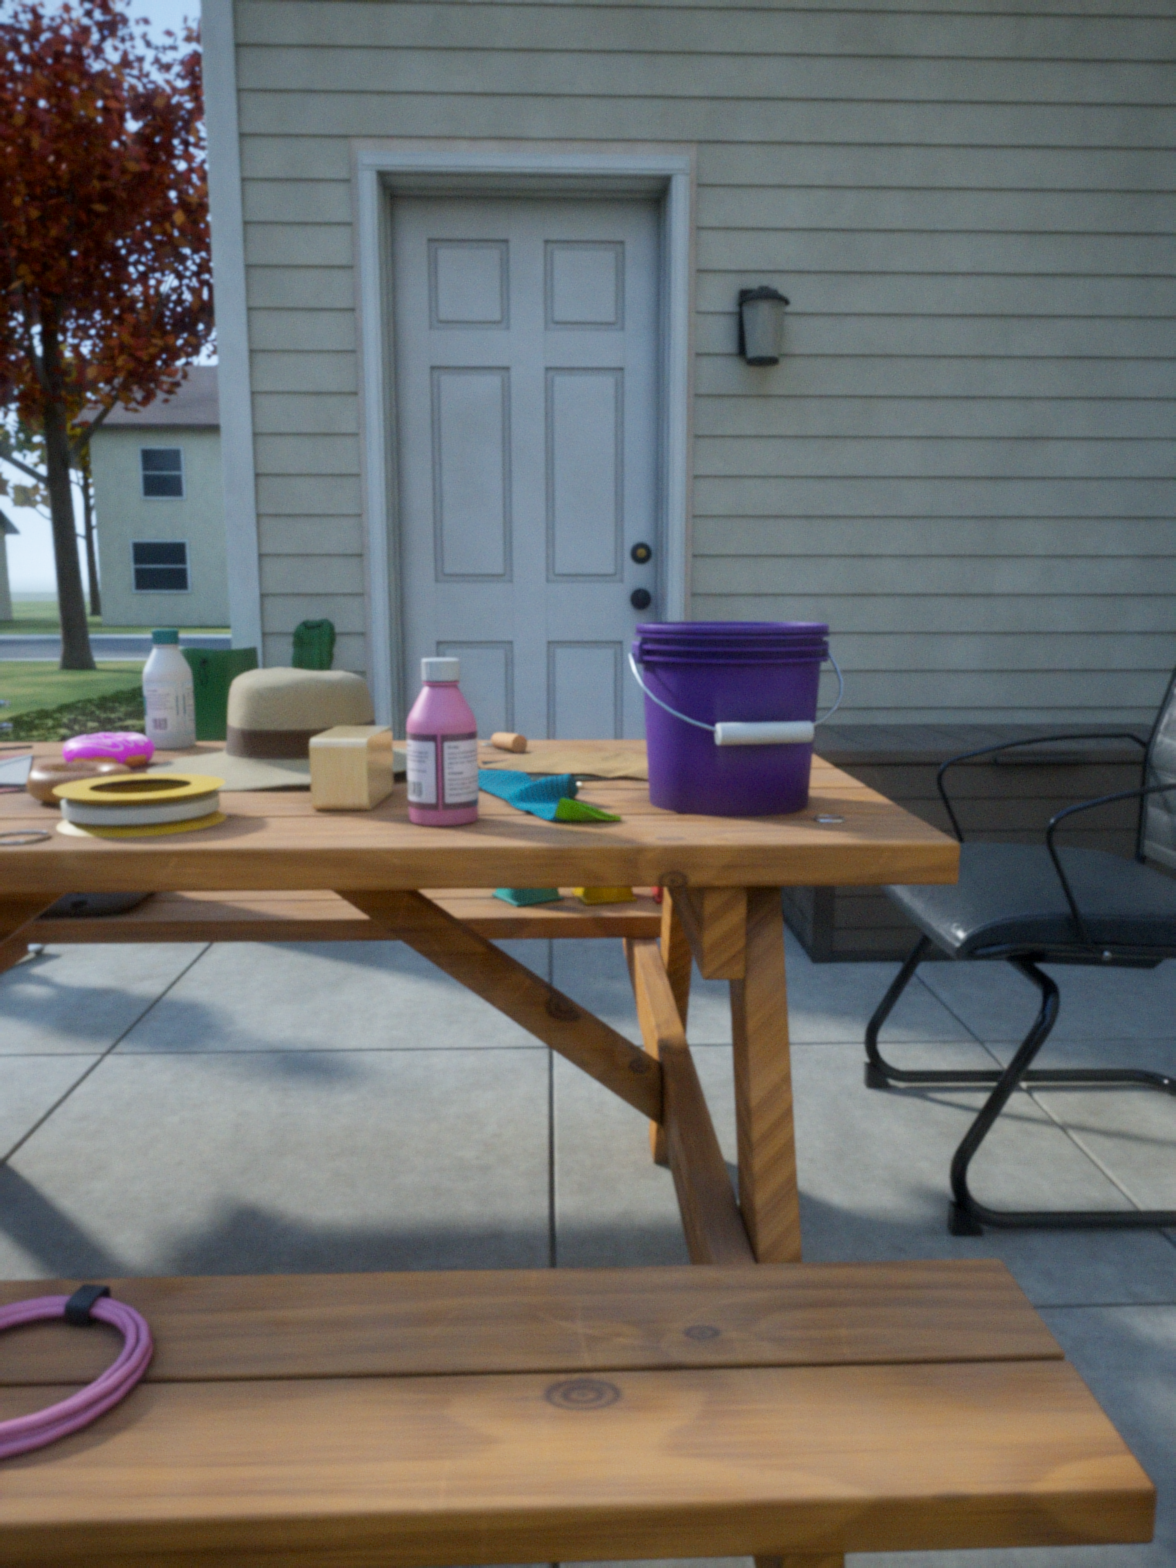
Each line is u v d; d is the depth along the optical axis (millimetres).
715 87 3338
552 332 3561
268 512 3480
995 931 1736
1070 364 3507
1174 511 3586
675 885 1010
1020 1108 2217
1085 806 1683
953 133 3383
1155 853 2154
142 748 1435
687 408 3486
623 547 3676
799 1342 822
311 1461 709
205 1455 714
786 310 3444
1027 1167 1989
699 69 3331
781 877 1012
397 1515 671
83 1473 700
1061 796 3035
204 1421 744
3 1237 1772
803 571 3575
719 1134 2110
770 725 1091
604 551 3677
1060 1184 1932
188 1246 1748
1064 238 3447
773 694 1107
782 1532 682
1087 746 3015
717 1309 860
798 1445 723
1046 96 3376
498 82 3313
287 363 3418
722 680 1100
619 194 3469
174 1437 730
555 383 3588
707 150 3368
